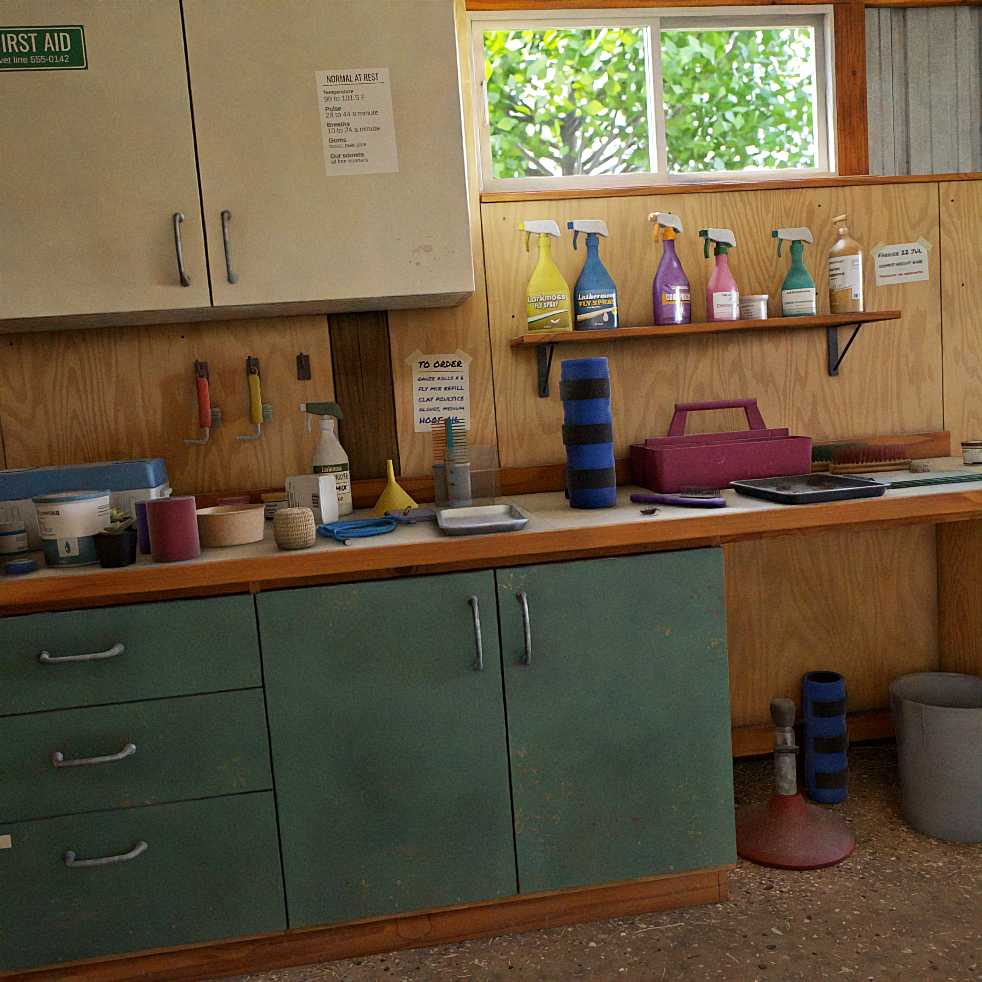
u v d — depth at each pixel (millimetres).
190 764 1767
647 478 2305
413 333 2342
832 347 2496
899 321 2521
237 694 1767
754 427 2318
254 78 1931
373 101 1968
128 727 1744
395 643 1800
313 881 1823
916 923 1907
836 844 2169
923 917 1925
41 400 2233
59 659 1673
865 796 2477
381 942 1928
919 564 2599
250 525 1898
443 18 1972
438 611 1806
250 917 1812
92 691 1729
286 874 1814
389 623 1795
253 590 1772
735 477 2207
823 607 2570
